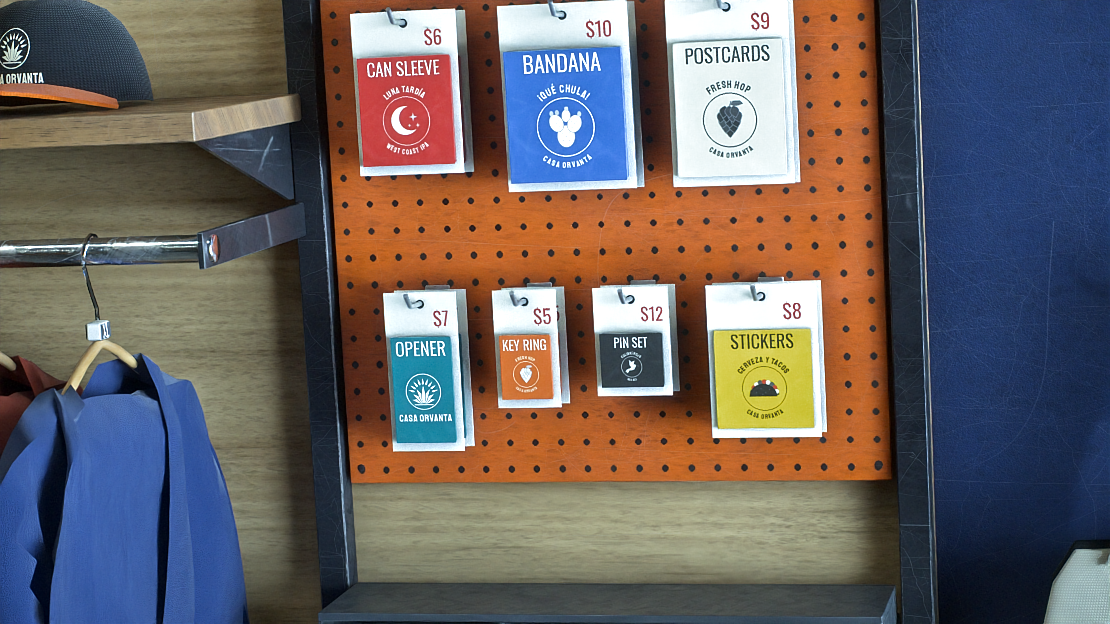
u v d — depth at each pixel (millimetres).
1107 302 2313
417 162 2338
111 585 2192
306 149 2425
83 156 2511
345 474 2473
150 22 2476
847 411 2348
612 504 2434
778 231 2340
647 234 2369
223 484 2439
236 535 2498
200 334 2508
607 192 2373
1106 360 2320
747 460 2376
